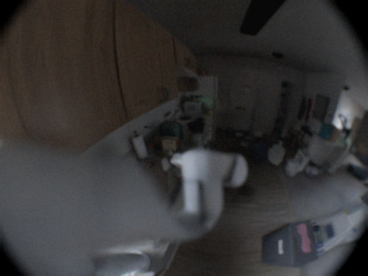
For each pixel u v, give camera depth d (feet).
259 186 4.153
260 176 4.698
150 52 1.620
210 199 0.455
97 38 0.584
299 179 3.206
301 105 4.671
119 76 1.150
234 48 4.798
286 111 7.043
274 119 7.527
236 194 4.192
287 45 1.716
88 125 0.884
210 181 0.481
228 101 8.802
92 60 0.694
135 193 0.166
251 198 3.724
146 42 1.400
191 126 4.626
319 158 2.645
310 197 1.824
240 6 0.923
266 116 7.845
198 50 6.190
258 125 8.695
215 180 0.489
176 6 1.386
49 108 0.398
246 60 6.027
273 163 5.088
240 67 6.610
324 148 2.182
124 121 1.486
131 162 0.231
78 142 0.760
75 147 0.725
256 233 2.138
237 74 7.118
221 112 9.667
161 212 0.184
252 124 8.833
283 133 7.543
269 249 1.090
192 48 5.749
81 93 0.706
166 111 4.960
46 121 0.388
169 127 3.433
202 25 2.569
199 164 0.509
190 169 0.528
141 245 0.967
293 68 3.887
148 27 1.273
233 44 4.157
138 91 1.593
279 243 0.902
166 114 4.582
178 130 3.455
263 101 7.316
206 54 7.147
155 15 1.763
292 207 2.184
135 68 1.386
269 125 8.090
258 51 4.072
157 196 0.203
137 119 3.127
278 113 7.672
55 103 0.449
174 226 0.198
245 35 2.657
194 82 5.487
